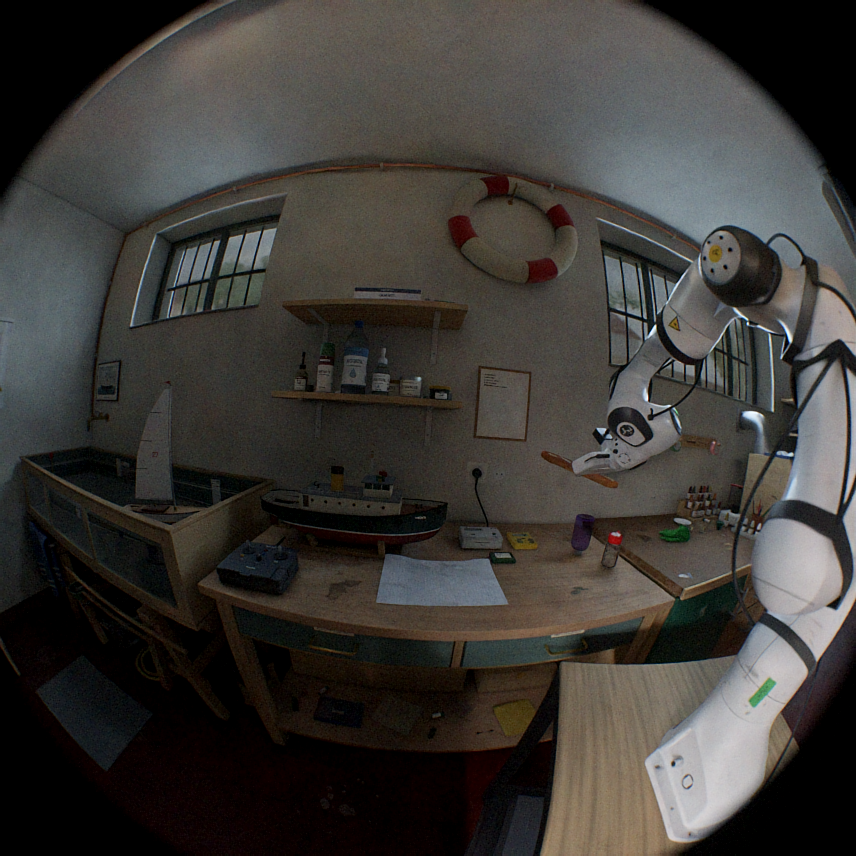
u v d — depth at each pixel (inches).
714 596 19.83
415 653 20.17
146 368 40.44
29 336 17.66
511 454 42.23
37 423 23.52
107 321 39.06
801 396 4.58
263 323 40.24
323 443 41.94
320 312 34.83
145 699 18.27
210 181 32.89
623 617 18.92
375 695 30.83
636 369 20.26
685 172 21.10
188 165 25.98
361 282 39.89
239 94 15.24
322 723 24.14
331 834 9.78
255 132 24.39
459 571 28.07
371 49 12.78
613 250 45.76
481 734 24.32
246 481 40.09
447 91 20.67
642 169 25.71
